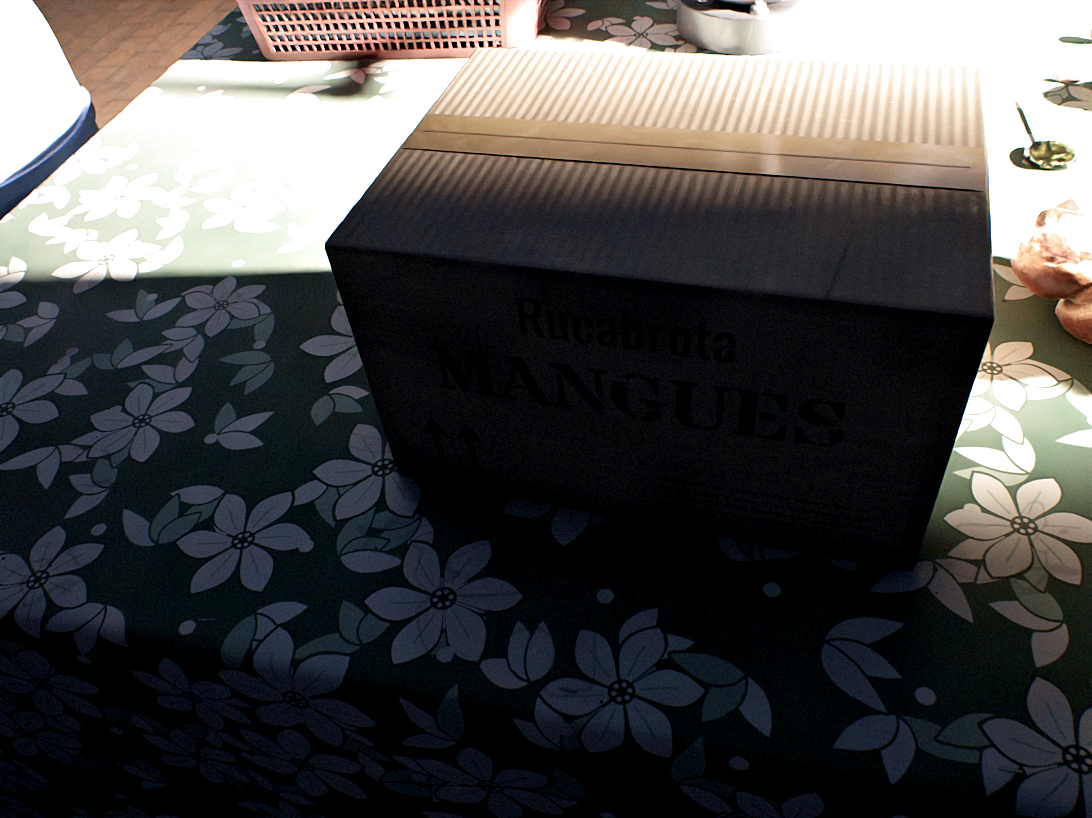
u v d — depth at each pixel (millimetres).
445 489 693
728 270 494
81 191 1078
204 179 1067
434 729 596
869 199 527
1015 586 587
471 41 1257
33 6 1286
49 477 745
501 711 568
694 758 543
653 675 569
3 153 1210
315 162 1070
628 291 504
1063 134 950
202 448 752
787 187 544
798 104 612
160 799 824
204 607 640
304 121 1147
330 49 1250
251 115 1173
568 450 616
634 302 508
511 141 614
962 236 494
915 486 543
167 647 624
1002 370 722
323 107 1169
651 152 586
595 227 535
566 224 540
